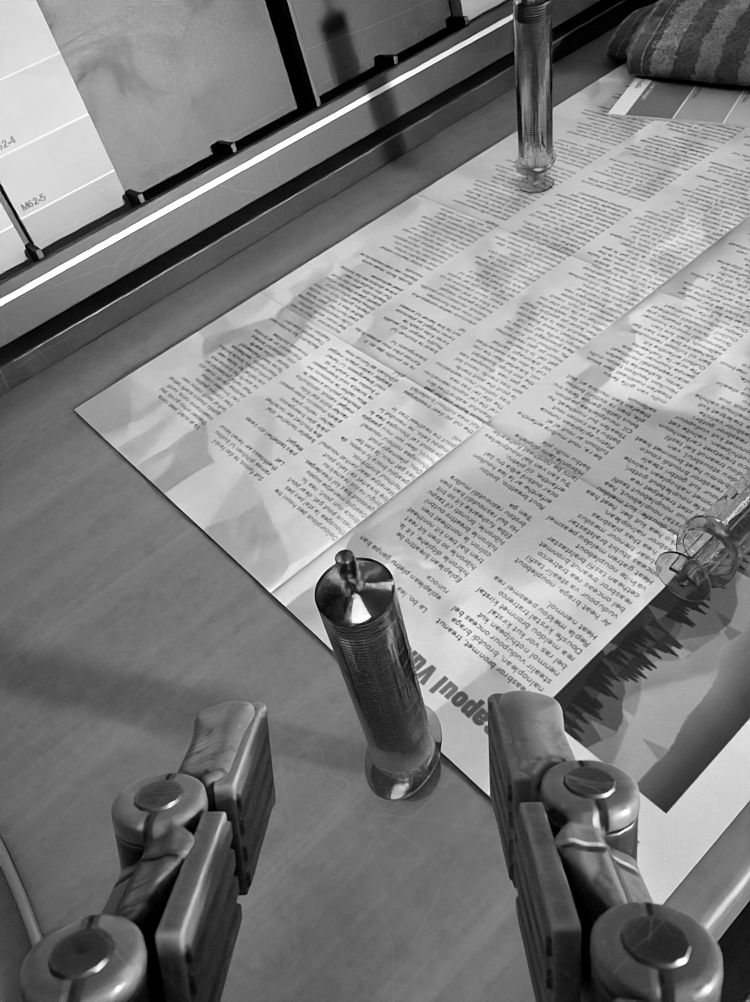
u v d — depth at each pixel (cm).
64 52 36.7
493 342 35.5
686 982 9.5
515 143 46.5
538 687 24.7
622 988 9.6
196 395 36.6
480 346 35.4
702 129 44.0
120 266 40.1
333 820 23.2
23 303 38.0
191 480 33.1
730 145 42.5
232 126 42.8
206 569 30.0
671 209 39.7
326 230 44.0
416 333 36.8
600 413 31.6
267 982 20.8
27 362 39.2
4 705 27.6
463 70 48.2
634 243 38.4
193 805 13.2
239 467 33.1
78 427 36.7
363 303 39.0
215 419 35.3
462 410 33.1
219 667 27.2
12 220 38.1
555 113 48.0
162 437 35.1
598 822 12.4
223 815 13.1
